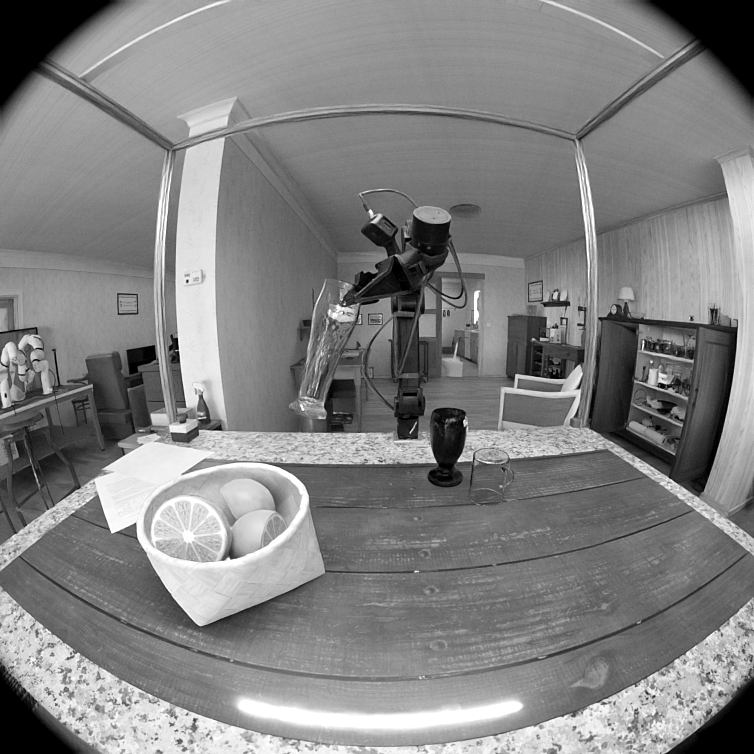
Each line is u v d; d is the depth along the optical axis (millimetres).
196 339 1449
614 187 1859
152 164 1466
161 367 832
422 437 861
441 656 235
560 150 1554
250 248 1774
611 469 583
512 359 5711
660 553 300
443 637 260
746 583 160
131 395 2583
